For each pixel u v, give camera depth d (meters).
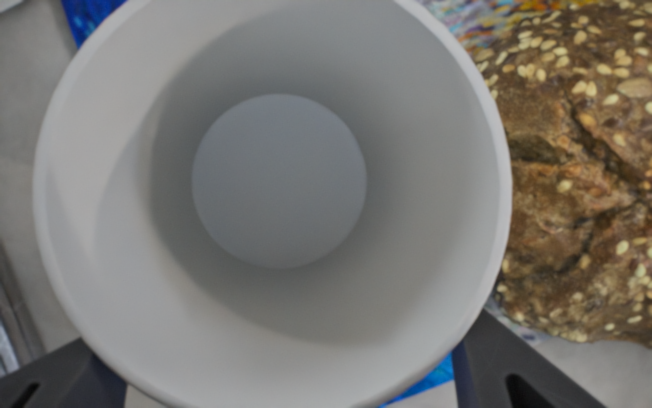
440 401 0.248
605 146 0.206
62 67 0.236
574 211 0.212
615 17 0.219
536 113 0.212
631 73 0.208
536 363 0.127
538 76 0.212
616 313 0.227
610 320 0.230
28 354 0.223
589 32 0.215
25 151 0.236
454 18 0.241
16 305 0.228
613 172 0.208
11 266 0.236
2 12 0.229
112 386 0.139
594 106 0.205
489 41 0.242
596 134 0.204
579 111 0.206
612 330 0.234
